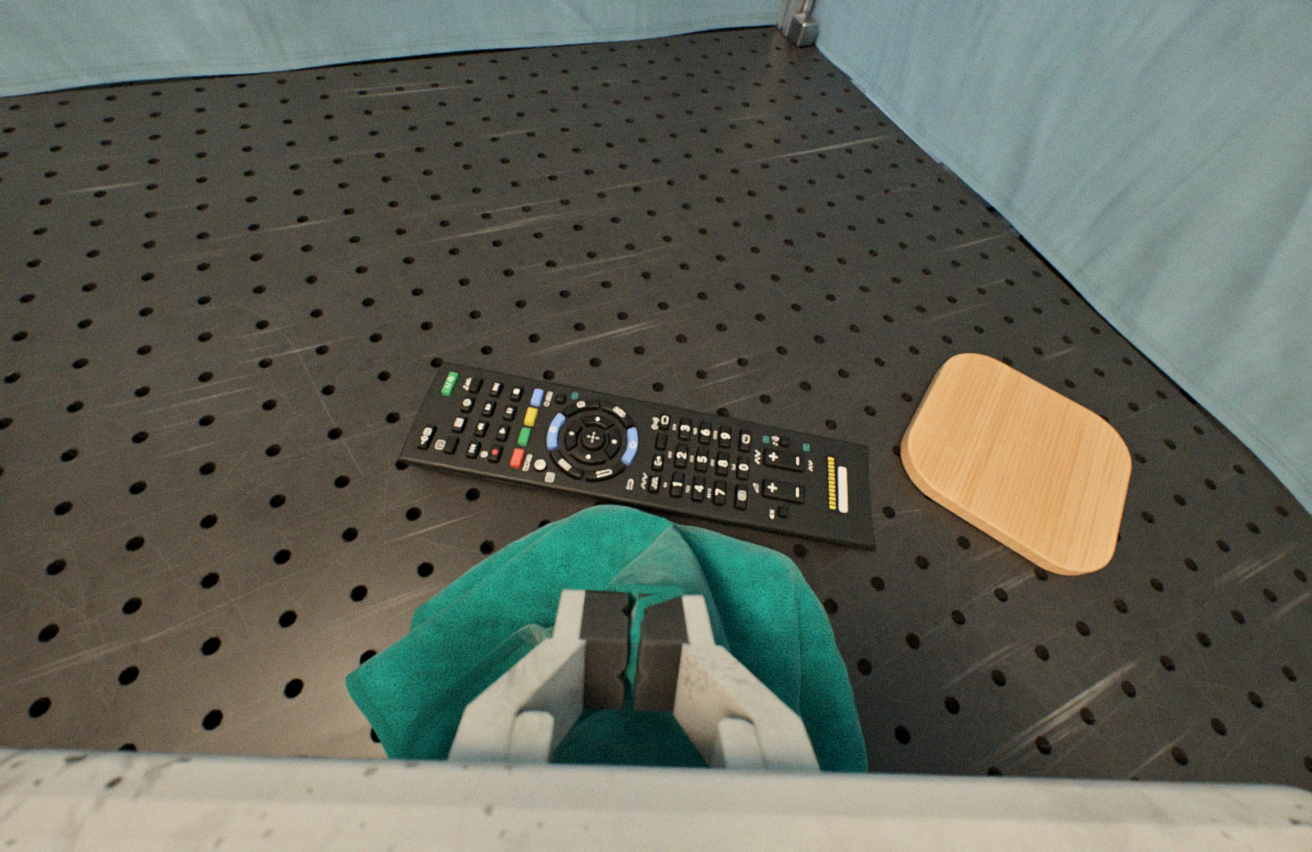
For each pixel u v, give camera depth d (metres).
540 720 0.074
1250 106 0.231
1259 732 0.197
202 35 0.322
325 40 0.348
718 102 0.386
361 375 0.236
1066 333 0.297
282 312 0.249
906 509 0.230
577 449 0.205
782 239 0.314
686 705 0.094
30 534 0.188
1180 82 0.250
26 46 0.297
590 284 0.279
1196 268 0.263
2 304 0.236
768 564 0.184
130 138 0.301
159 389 0.223
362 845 0.050
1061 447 0.245
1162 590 0.223
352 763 0.059
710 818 0.055
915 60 0.369
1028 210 0.333
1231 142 0.240
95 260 0.254
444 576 0.196
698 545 0.193
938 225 0.337
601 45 0.411
